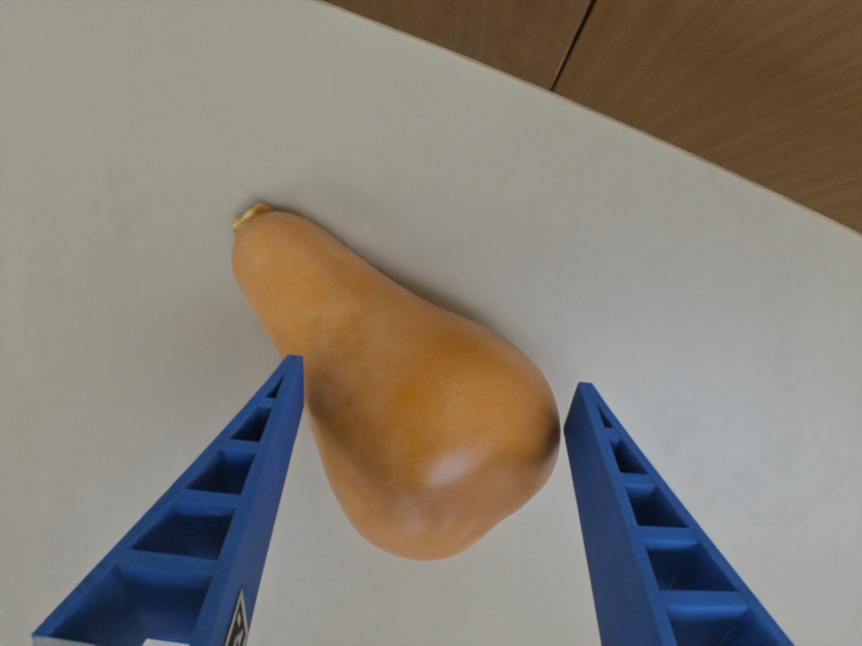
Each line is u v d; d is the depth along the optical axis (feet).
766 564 0.667
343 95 0.649
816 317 0.645
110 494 0.694
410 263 0.659
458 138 0.648
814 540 0.662
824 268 0.640
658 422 0.660
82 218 0.671
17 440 0.695
